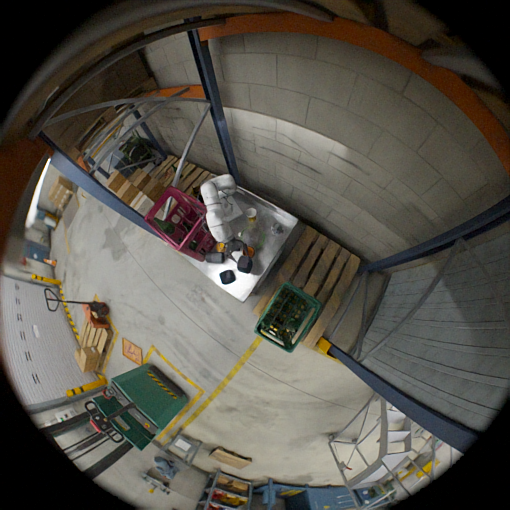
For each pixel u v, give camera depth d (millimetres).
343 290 1652
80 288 1895
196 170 2233
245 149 1425
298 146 1054
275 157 1309
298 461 950
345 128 705
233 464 898
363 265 1857
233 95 865
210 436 1193
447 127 257
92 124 615
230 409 1382
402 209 876
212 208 744
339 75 432
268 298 1673
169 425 1211
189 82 840
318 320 1577
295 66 493
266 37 359
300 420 1287
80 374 1019
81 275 1976
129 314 1774
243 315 1764
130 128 629
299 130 916
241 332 1707
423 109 298
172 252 2018
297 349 1619
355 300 1740
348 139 758
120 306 1807
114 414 455
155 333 1702
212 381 1518
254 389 1480
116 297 1848
